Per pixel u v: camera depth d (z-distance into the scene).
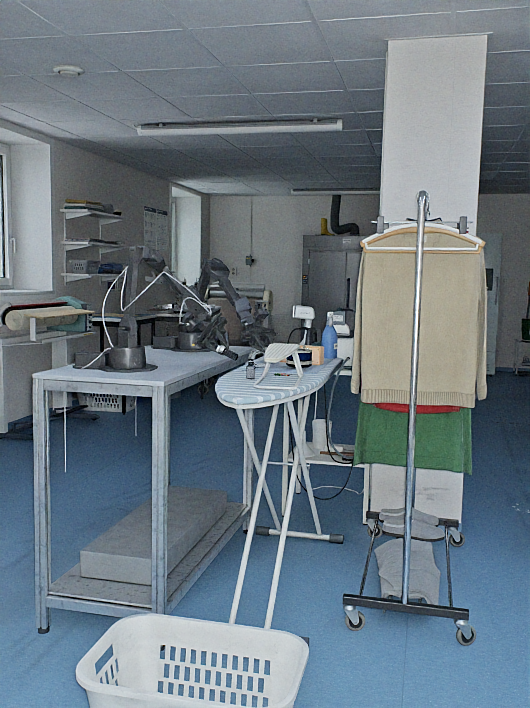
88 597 2.486
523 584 3.011
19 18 3.214
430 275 2.642
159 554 2.379
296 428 2.647
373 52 3.585
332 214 9.860
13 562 3.131
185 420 6.158
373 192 8.994
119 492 4.133
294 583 2.968
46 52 3.703
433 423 2.986
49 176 6.084
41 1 3.004
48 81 4.272
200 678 2.091
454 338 2.660
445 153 3.387
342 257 9.527
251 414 3.442
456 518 3.556
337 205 9.836
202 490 3.384
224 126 5.243
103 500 3.985
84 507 3.863
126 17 3.164
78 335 5.676
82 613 2.679
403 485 3.600
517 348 9.332
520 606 2.811
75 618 2.641
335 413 6.598
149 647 2.126
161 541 2.372
